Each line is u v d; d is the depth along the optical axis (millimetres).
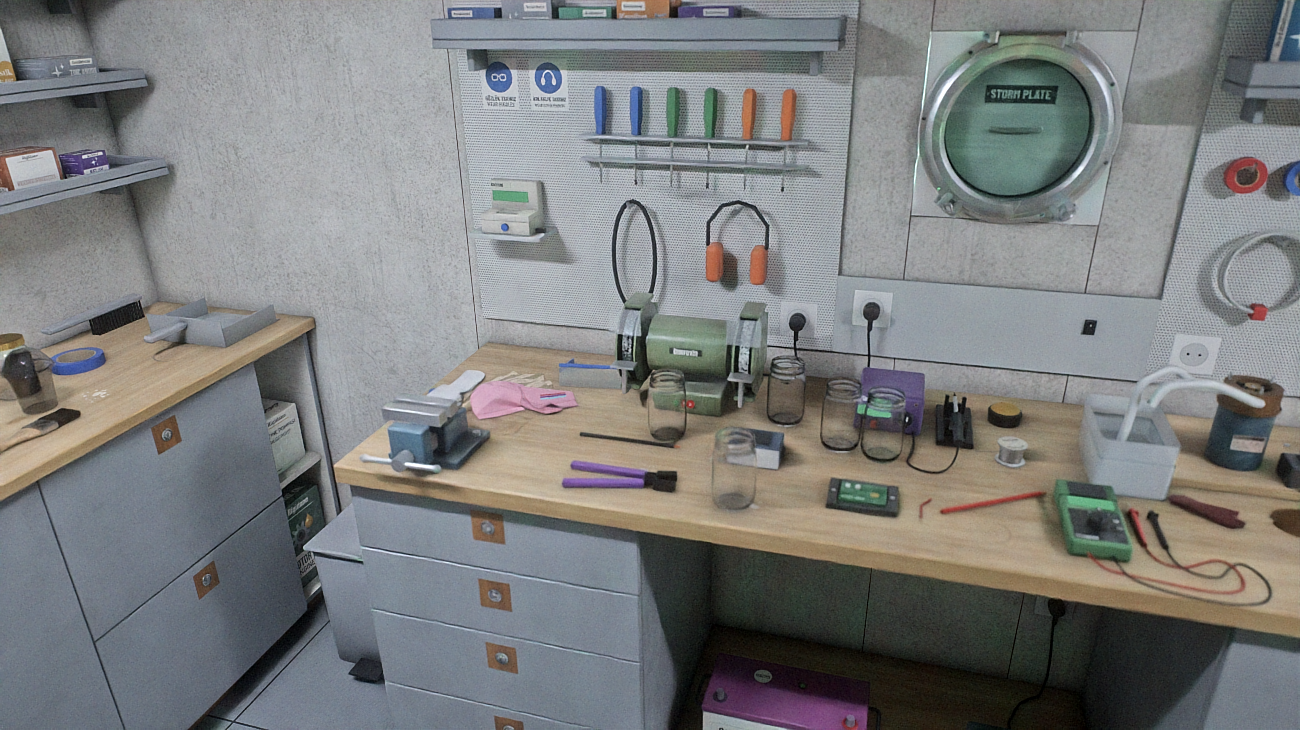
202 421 2033
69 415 1796
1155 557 1358
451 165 2068
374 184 2149
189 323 2168
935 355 1903
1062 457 1655
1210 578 1315
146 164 2196
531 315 2158
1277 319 1681
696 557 2088
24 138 2081
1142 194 1671
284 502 2473
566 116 1927
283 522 2349
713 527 1466
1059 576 1323
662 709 1899
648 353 1821
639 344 1827
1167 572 1329
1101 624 2021
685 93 1833
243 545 2210
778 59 1752
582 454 1688
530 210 1999
